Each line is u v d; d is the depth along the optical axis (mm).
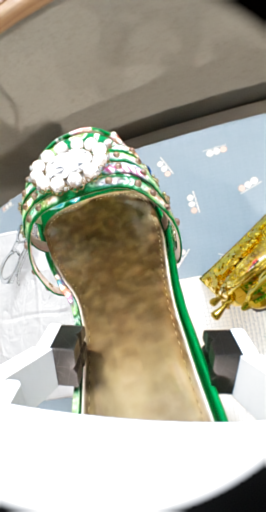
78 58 359
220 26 312
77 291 136
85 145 132
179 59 386
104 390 87
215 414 74
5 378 71
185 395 77
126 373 90
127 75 416
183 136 309
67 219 165
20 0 225
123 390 85
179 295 113
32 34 298
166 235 149
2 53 320
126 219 155
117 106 515
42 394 84
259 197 273
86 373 96
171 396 79
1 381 69
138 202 156
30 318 416
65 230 164
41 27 289
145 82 443
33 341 415
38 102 456
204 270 301
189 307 310
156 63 392
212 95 510
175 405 76
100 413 82
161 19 299
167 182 317
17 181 894
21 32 291
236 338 81
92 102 486
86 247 155
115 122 583
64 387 393
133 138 632
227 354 75
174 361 87
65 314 387
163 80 442
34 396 81
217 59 391
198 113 588
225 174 288
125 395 84
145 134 619
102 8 273
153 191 125
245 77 447
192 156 303
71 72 389
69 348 85
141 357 94
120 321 110
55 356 86
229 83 467
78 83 420
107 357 98
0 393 65
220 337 83
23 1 225
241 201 281
